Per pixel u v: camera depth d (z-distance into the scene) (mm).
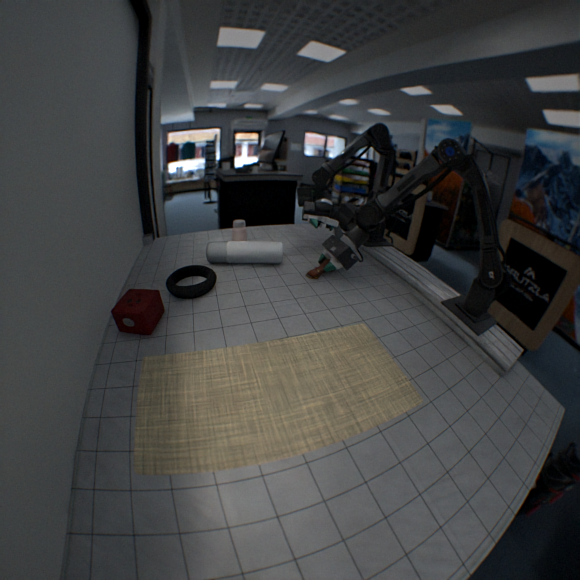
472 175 333
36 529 72
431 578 95
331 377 367
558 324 1576
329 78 3053
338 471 233
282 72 2979
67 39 126
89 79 222
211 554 132
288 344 427
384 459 242
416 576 101
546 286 1117
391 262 680
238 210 1723
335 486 216
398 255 738
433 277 627
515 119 1938
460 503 162
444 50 1102
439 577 93
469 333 426
